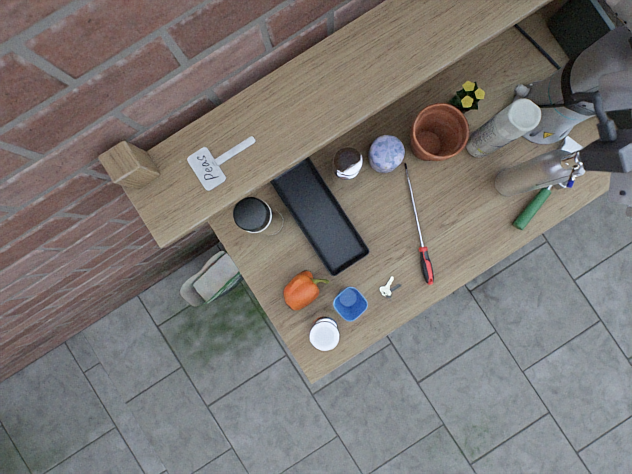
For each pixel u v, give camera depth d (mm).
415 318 1707
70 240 722
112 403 1694
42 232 628
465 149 873
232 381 1698
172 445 1685
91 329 1710
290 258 863
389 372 1697
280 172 545
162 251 1247
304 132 542
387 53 546
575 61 683
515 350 1699
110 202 682
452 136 814
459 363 1697
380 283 860
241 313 1710
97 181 582
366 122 876
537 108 671
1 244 583
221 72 511
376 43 547
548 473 1674
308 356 853
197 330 1709
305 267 862
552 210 866
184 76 472
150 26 369
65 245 730
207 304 1713
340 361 852
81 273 950
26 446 1687
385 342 1702
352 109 543
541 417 1687
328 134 541
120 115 472
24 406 1695
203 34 424
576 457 1677
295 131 542
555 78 738
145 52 396
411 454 1681
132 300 1715
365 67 546
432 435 1685
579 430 1682
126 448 1685
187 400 1694
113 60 385
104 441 1687
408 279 860
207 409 1693
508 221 865
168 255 1355
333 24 575
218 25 425
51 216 602
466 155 872
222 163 540
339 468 1678
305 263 862
